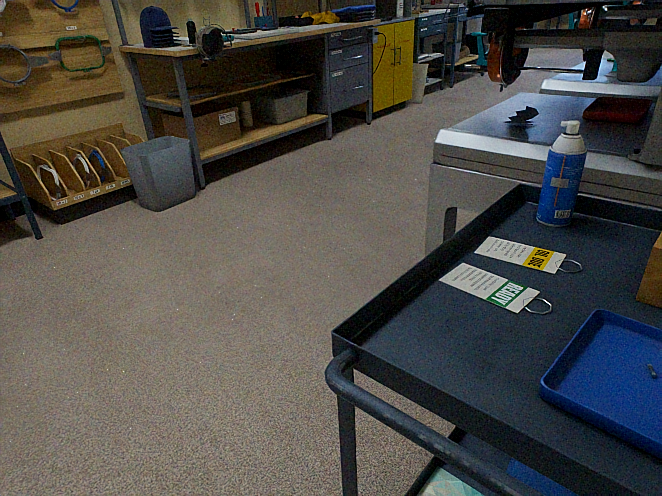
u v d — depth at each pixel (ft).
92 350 6.127
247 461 4.576
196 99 10.617
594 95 5.743
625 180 3.510
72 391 5.516
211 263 7.897
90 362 5.930
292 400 5.207
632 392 1.888
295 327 6.306
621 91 5.576
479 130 4.322
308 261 7.788
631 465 1.629
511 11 3.430
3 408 5.356
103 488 4.423
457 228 8.530
